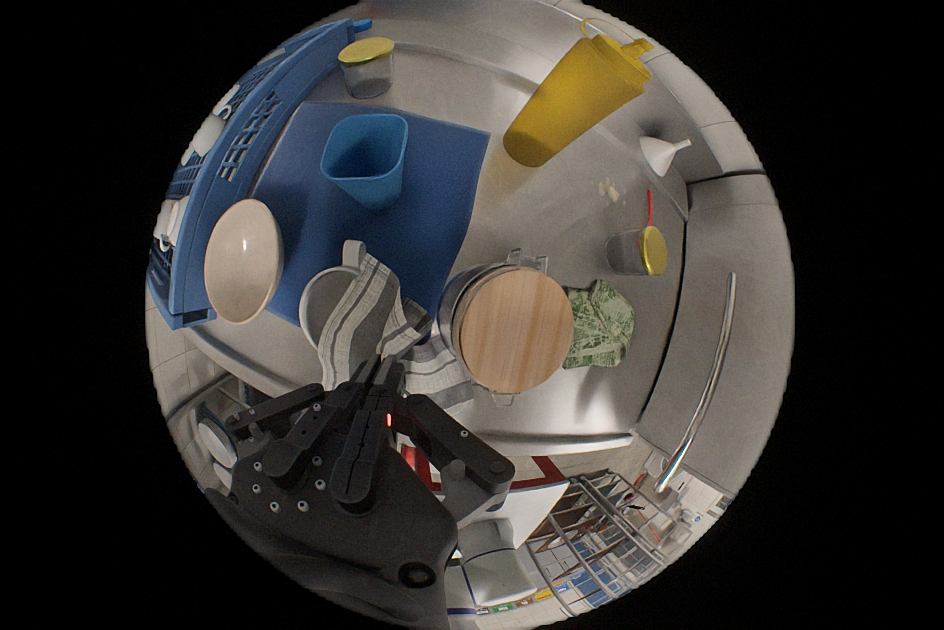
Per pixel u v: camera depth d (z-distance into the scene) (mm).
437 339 252
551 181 266
